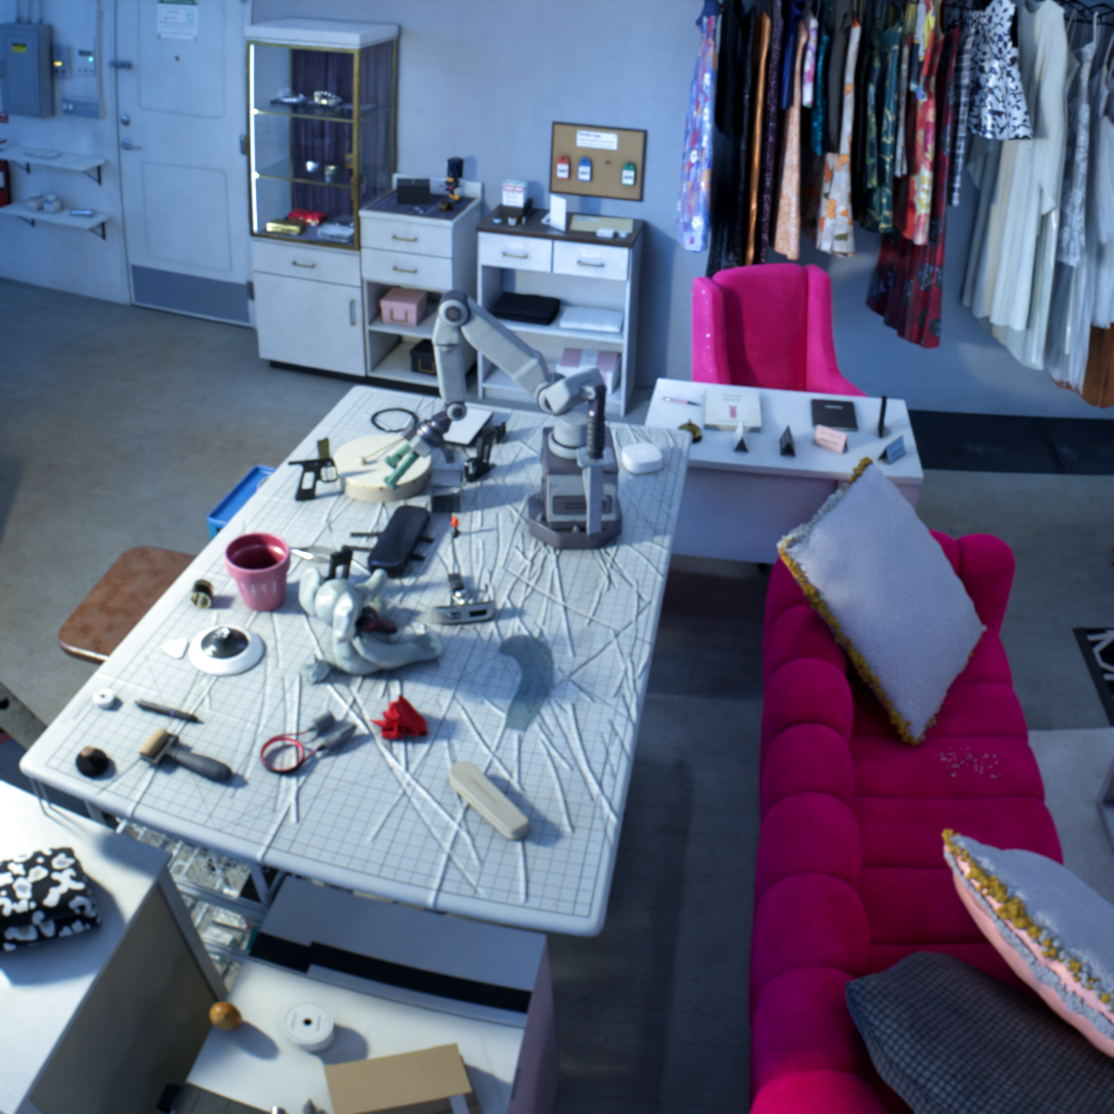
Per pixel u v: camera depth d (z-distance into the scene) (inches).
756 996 52.76
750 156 169.66
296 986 42.70
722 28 173.68
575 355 186.26
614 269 174.48
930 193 165.23
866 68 164.43
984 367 193.93
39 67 179.84
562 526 81.05
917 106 169.39
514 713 60.15
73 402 149.79
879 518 97.42
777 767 71.62
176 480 134.83
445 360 78.78
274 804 47.26
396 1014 42.67
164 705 52.67
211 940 52.93
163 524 122.96
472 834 48.72
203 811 44.97
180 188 189.46
